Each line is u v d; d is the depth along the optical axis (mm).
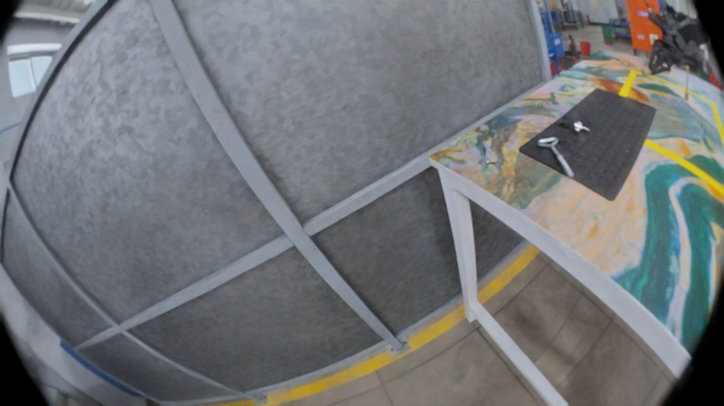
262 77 390
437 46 468
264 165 455
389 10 406
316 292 633
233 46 349
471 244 601
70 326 344
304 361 785
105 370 487
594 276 166
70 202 291
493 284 996
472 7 449
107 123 295
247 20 337
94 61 230
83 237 331
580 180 257
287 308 626
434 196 630
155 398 690
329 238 572
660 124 192
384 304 758
